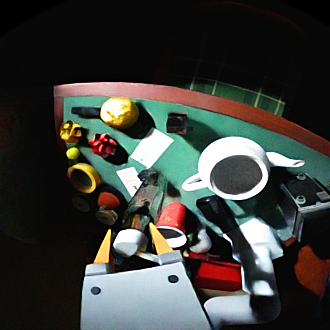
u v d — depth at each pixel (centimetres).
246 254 35.7
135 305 7.0
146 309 6.7
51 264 60.2
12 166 34.3
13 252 56.9
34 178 48.0
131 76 69.4
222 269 54.5
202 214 38.2
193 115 25.3
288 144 24.7
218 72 30.4
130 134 29.8
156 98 24.0
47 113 40.7
